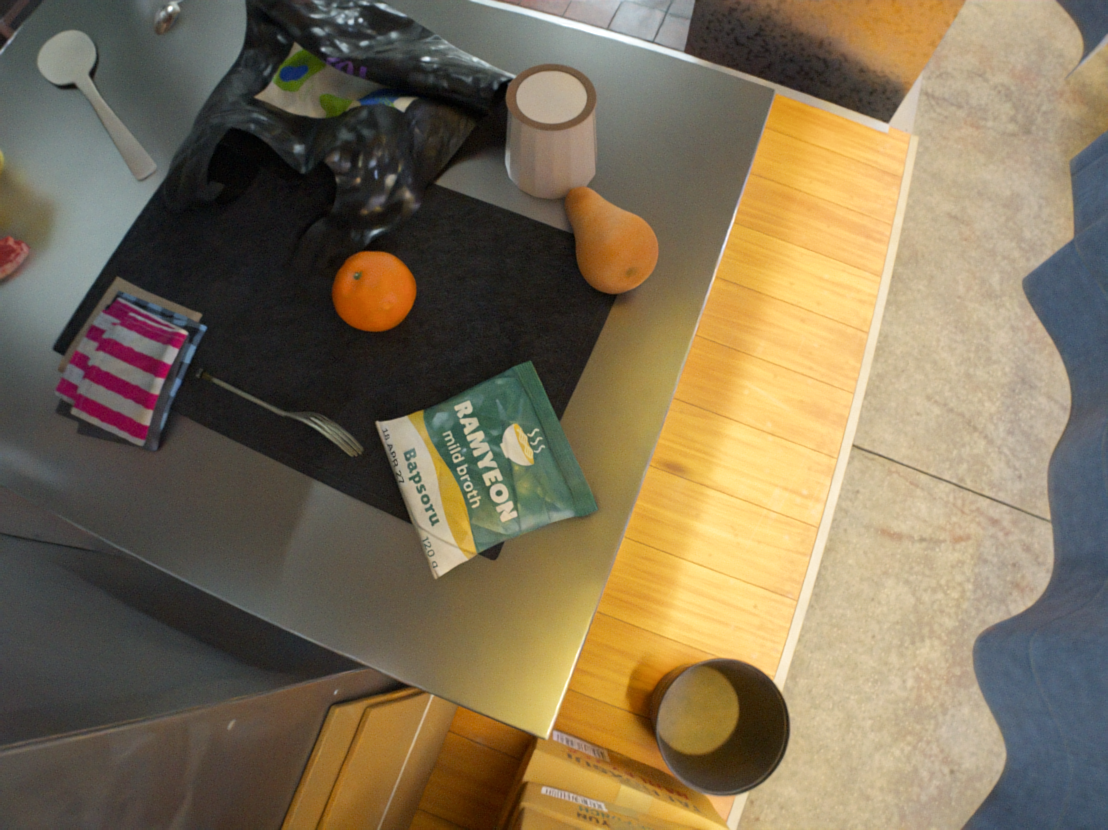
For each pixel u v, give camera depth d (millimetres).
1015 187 1811
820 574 1497
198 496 526
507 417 516
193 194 571
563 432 529
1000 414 1610
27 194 610
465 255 585
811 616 1470
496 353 559
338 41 618
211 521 521
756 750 1036
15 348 562
